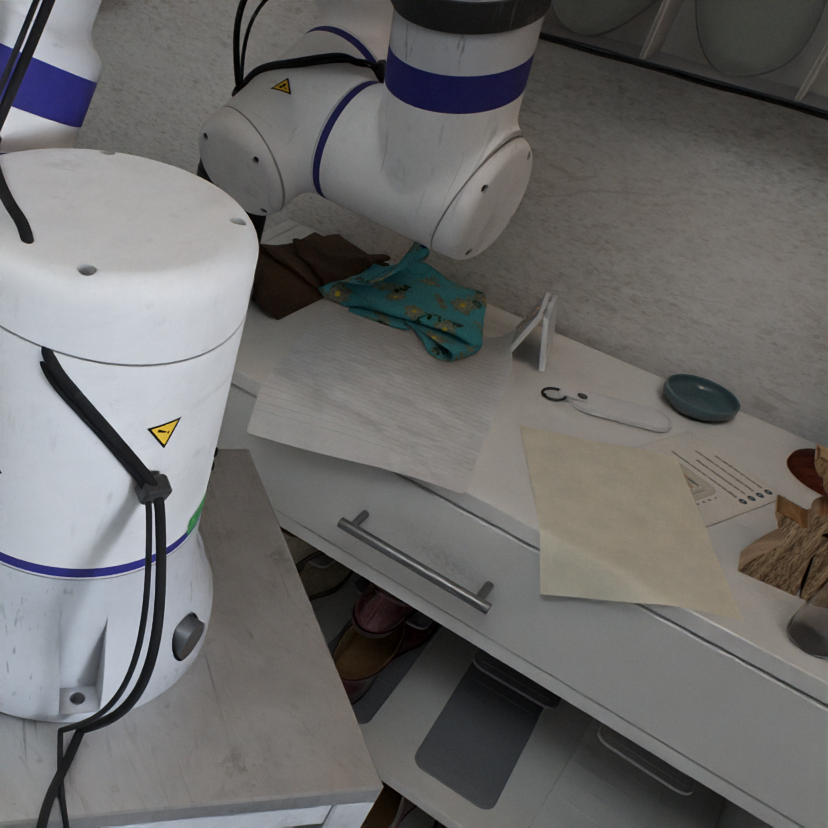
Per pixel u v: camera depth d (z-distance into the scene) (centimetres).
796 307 86.6
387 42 74.2
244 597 61.4
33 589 47.5
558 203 96.4
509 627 80.1
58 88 48.0
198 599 54.4
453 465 79.2
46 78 47.1
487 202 65.3
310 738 53.2
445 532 80.0
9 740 50.8
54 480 42.2
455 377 90.9
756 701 68.3
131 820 49.0
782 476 84.1
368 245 113.2
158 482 42.5
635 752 92.2
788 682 66.0
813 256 83.9
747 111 82.3
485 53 57.3
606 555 72.1
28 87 46.7
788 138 81.2
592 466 81.4
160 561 42.4
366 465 82.3
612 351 99.6
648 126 87.8
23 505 43.7
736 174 84.9
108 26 123.8
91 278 36.0
